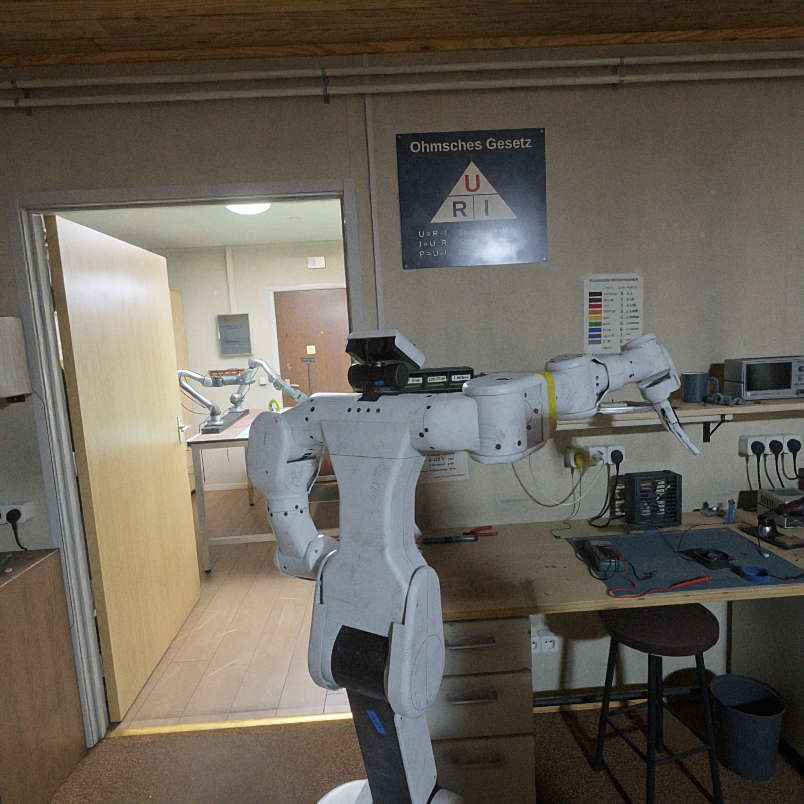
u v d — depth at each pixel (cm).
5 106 170.1
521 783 145.5
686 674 208.7
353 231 183.1
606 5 162.2
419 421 92.1
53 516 190.7
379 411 96.5
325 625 102.7
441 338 189.5
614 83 181.1
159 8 151.9
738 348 194.1
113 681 211.6
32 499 190.6
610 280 189.2
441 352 190.1
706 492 200.1
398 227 184.4
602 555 156.0
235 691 229.7
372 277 186.0
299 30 167.1
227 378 374.4
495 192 183.6
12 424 187.2
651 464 198.0
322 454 116.1
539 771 179.7
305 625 279.7
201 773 186.6
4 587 163.0
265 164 180.2
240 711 217.0
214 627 282.7
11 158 176.9
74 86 175.0
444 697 141.6
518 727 143.4
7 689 162.1
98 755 197.6
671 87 182.4
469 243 185.3
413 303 187.6
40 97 175.0
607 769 179.0
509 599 141.2
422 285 187.0
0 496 190.0
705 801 165.2
